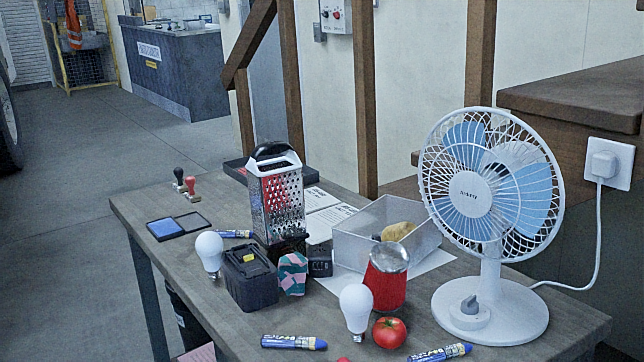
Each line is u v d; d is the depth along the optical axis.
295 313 1.050
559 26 2.025
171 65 5.983
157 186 1.738
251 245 1.139
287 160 1.191
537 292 1.068
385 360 0.910
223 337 0.994
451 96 2.571
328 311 1.050
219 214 1.506
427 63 2.649
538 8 2.079
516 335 0.925
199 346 1.977
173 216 1.511
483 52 1.098
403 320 1.009
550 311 1.009
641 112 0.926
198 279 1.189
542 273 2.380
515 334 0.927
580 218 2.153
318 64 3.464
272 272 1.058
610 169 0.955
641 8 0.864
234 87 2.244
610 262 2.091
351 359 0.917
